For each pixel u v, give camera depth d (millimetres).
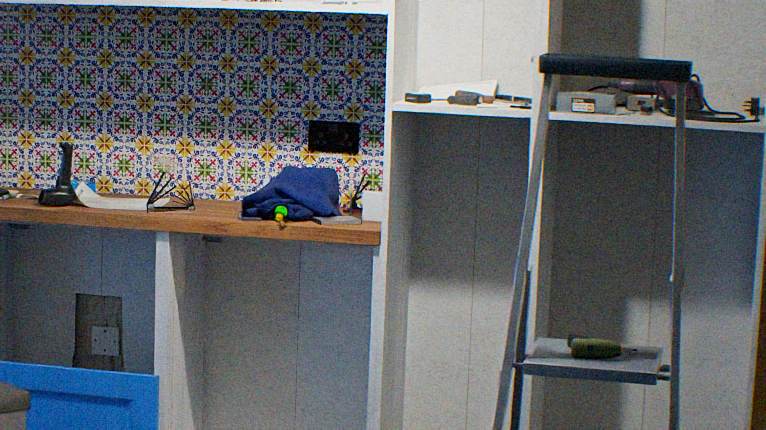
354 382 5270
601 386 5052
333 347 5272
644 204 4931
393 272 4929
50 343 5539
